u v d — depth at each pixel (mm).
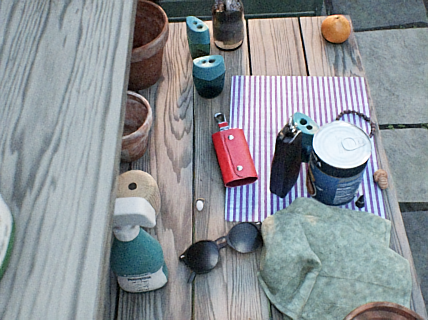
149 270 732
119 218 635
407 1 2467
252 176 879
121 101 471
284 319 758
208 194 890
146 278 753
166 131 974
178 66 1073
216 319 764
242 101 1008
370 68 2221
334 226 787
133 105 923
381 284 762
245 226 824
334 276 763
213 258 801
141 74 993
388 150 1969
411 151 1962
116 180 437
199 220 861
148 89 1039
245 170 884
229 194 886
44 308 358
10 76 491
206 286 794
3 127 455
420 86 2150
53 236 390
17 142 444
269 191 886
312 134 847
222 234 845
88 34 521
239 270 807
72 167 426
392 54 2264
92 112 461
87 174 422
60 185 417
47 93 476
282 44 1099
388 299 762
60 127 452
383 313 674
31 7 550
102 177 420
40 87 481
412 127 2028
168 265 817
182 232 850
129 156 914
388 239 819
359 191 879
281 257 749
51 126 453
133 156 920
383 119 2057
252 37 1115
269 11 1942
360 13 2430
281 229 780
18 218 400
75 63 498
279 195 872
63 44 514
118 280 770
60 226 395
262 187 892
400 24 2376
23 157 434
